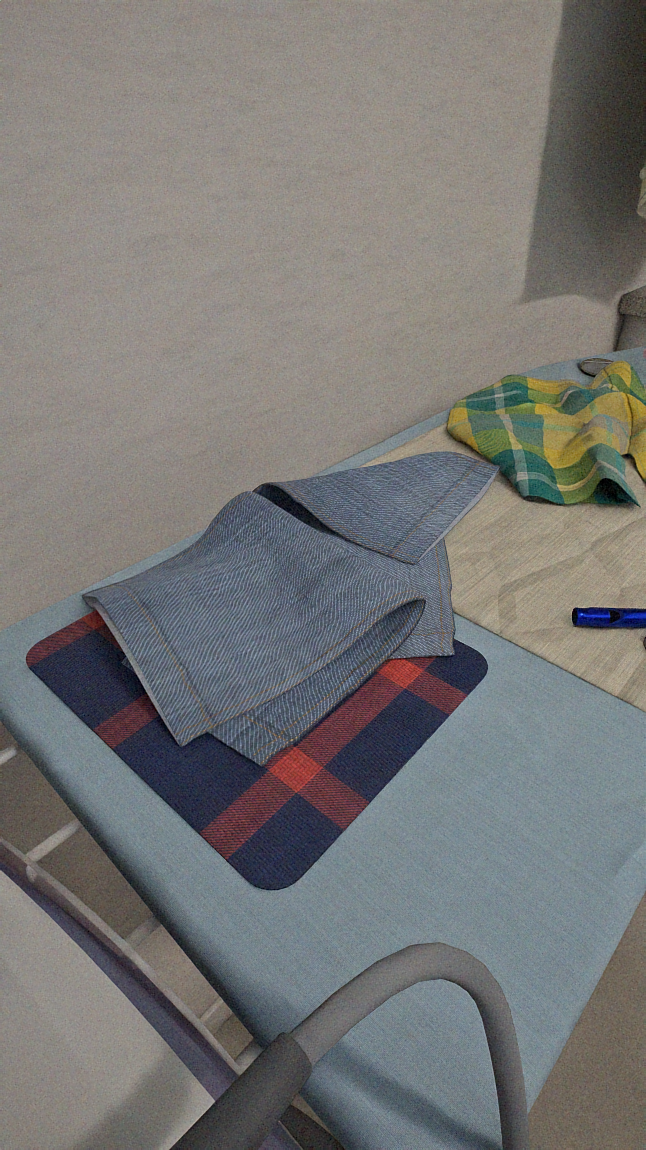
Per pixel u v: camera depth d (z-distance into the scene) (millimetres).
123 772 268
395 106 450
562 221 700
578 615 335
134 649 306
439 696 300
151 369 394
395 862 234
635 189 808
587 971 204
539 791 258
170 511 453
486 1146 169
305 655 313
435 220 537
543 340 789
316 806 253
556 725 287
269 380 472
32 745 284
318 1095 180
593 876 229
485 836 242
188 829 246
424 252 544
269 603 347
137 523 436
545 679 310
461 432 528
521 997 197
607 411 551
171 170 350
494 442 497
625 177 772
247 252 410
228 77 351
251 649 319
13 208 300
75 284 337
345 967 205
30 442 355
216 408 445
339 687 301
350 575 336
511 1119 149
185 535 474
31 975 153
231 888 227
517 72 535
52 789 480
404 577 375
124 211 340
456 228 563
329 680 305
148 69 318
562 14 547
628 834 242
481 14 475
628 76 676
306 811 251
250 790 259
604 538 413
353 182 451
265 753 271
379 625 335
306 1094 183
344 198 452
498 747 277
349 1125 173
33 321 329
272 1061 113
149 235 356
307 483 430
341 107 416
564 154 646
